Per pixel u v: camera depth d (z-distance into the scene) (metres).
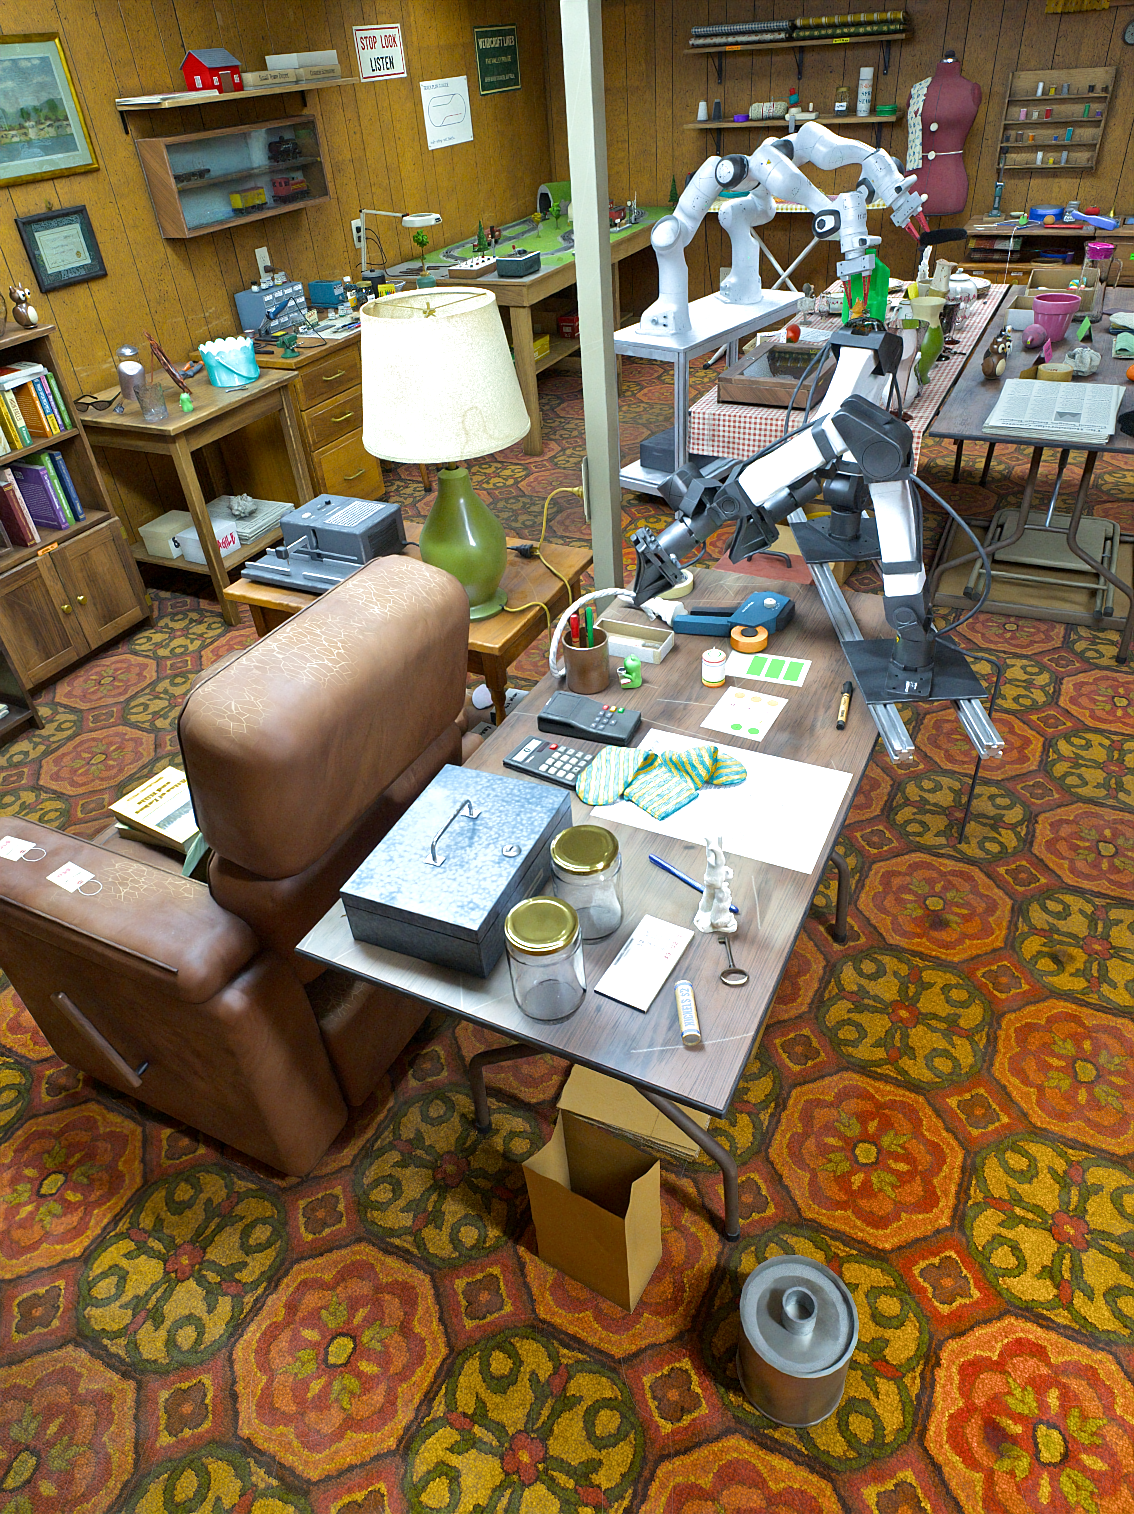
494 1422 1.475
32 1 3.028
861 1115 1.840
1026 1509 1.347
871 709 1.608
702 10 5.096
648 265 5.965
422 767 1.698
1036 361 3.066
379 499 4.483
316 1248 1.707
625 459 4.677
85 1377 1.565
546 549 2.254
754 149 5.352
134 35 3.349
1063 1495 1.356
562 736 1.621
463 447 1.705
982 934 2.172
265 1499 1.416
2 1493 1.445
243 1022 1.484
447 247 5.107
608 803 1.466
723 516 1.587
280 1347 1.581
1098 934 2.150
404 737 1.548
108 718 3.139
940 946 2.153
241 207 3.816
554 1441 1.450
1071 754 2.658
